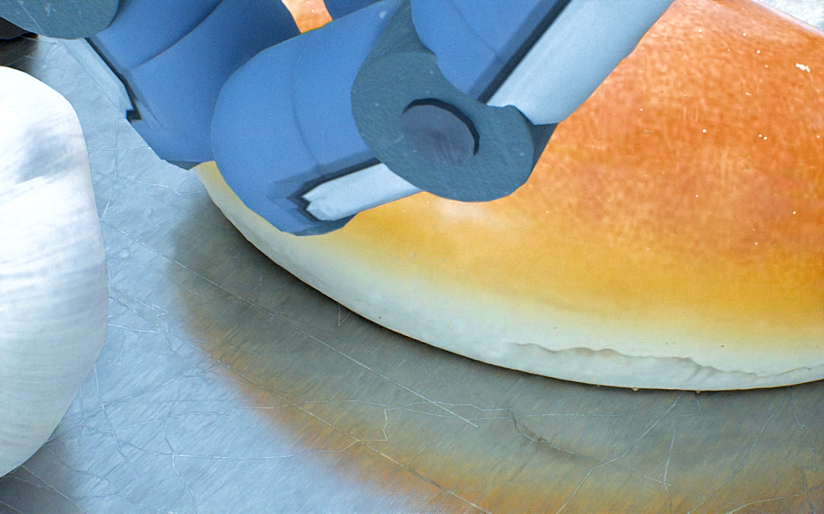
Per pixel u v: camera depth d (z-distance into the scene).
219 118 0.167
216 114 0.168
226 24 0.176
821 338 0.331
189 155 0.181
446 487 0.320
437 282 0.326
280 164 0.163
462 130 0.152
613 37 0.142
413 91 0.152
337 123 0.158
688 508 0.323
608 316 0.324
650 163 0.317
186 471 0.315
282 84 0.162
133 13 0.173
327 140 0.159
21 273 0.276
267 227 0.337
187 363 0.331
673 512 0.322
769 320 0.326
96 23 0.174
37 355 0.280
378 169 0.160
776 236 0.320
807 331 0.329
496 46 0.145
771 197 0.320
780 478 0.330
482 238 0.321
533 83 0.147
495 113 0.150
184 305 0.340
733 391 0.343
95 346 0.291
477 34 0.145
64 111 0.291
